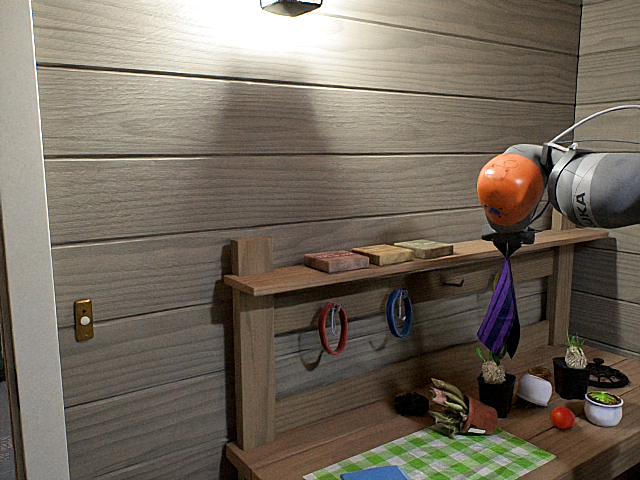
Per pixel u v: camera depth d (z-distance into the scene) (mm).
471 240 1766
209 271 1268
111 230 1134
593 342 2017
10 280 1011
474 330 1832
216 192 1253
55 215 1071
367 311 1486
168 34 1148
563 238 1746
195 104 1200
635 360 1845
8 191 991
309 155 1388
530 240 1288
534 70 1837
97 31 1071
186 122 1193
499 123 1771
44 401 1070
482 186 1122
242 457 1270
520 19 1765
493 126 1757
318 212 1418
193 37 1179
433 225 1661
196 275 1251
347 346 1530
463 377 1713
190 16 1169
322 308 1359
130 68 1114
